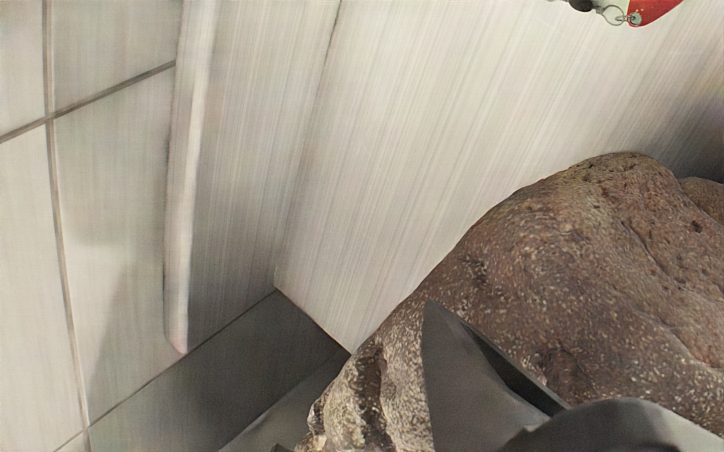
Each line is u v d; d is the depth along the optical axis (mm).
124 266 244
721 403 129
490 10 223
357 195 274
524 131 230
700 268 157
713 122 201
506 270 141
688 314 142
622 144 216
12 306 195
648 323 134
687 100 203
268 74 231
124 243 238
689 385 128
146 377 298
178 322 262
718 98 199
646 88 207
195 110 208
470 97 236
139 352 282
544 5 215
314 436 172
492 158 239
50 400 237
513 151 234
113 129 207
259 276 302
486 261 146
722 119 200
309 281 308
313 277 305
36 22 160
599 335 131
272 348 424
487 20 225
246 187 255
